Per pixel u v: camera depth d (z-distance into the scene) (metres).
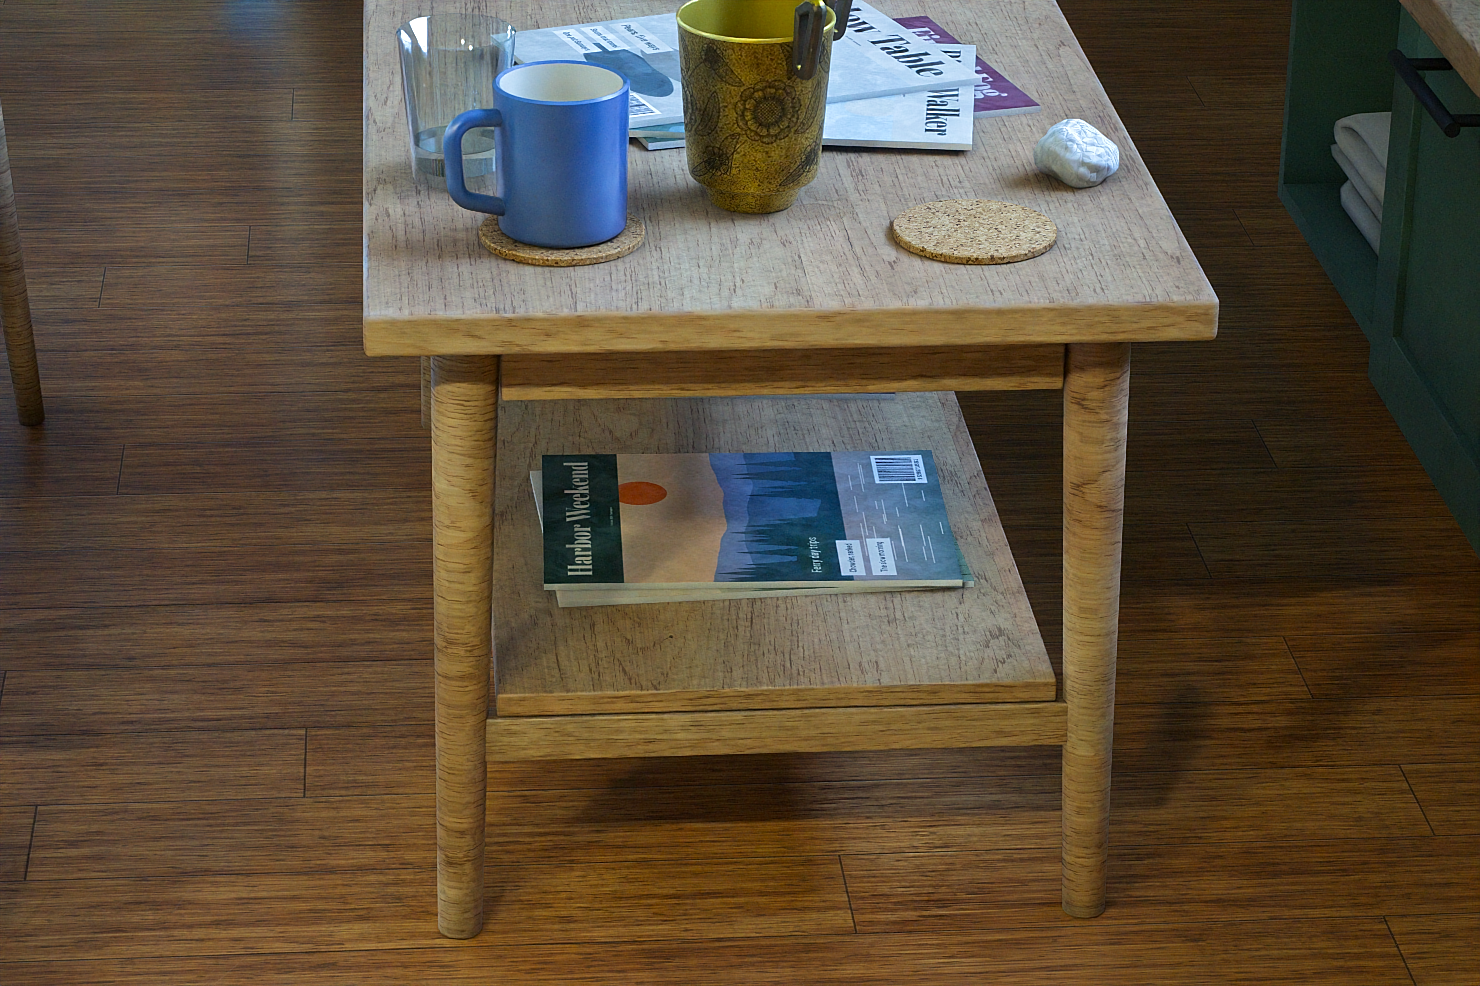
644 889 2.477
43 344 3.298
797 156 2.331
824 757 2.643
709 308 2.215
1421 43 2.931
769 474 2.646
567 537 2.549
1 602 2.842
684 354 2.284
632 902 2.462
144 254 3.497
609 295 2.229
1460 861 2.526
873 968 2.393
